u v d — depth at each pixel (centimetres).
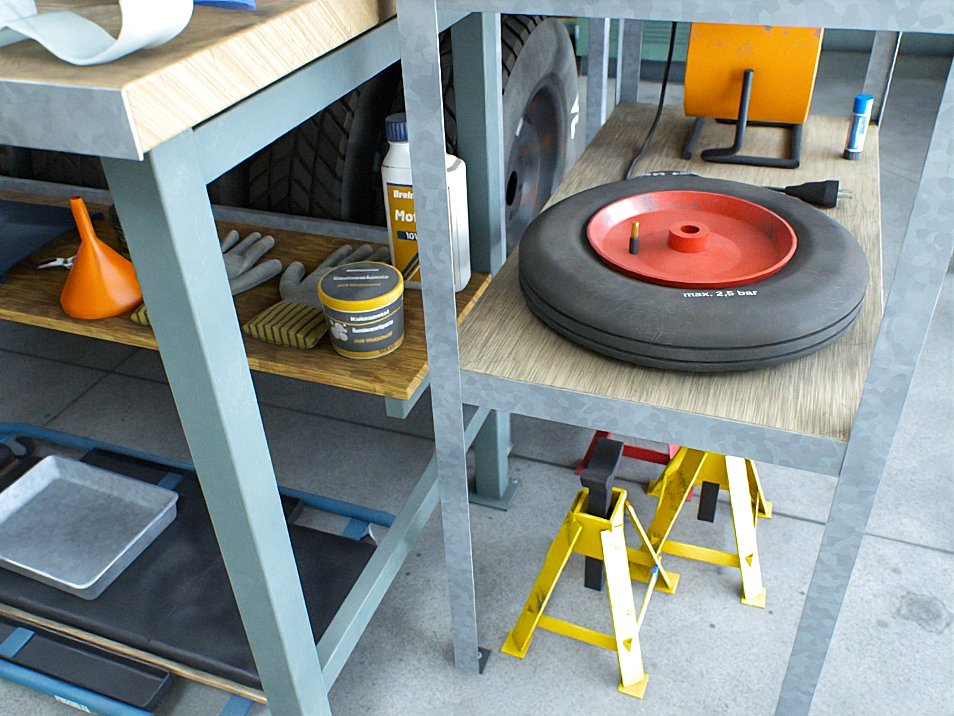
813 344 84.5
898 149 268.6
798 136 135.7
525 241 98.8
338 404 170.1
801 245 93.9
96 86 46.3
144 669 112.2
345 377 100.7
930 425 157.9
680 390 84.1
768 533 137.4
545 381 86.2
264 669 84.0
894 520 138.7
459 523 101.8
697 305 83.5
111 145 48.0
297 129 141.0
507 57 134.6
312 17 61.6
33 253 130.7
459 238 111.2
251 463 69.2
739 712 111.7
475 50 103.0
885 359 71.1
